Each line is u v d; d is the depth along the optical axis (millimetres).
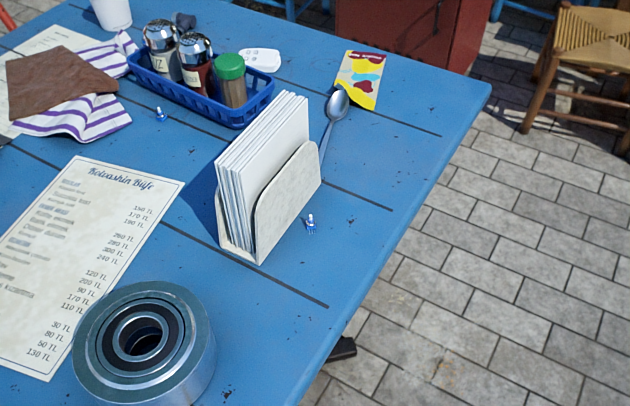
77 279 520
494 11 2153
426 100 695
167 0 876
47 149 645
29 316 494
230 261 533
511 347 1259
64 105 682
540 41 2098
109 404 401
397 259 1429
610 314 1312
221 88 654
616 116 1797
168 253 541
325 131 659
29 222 568
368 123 667
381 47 1756
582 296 1346
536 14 2068
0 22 2253
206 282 517
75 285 516
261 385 450
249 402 440
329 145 642
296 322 488
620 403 1169
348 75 732
